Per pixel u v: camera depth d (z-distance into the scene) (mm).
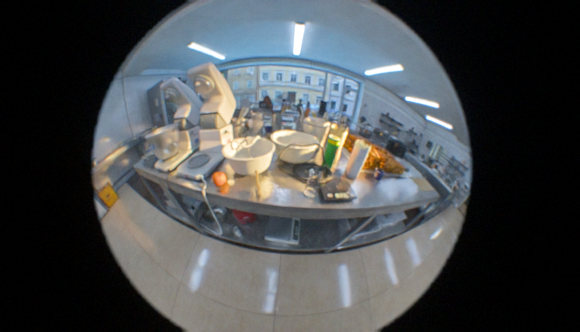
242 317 290
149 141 310
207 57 1765
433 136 2105
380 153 596
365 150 432
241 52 1966
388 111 2925
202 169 445
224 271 623
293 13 499
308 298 481
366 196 424
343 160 703
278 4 345
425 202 394
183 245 689
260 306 408
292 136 710
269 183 466
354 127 3685
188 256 618
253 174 459
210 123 524
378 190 459
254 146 588
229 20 526
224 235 775
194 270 528
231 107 614
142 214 697
